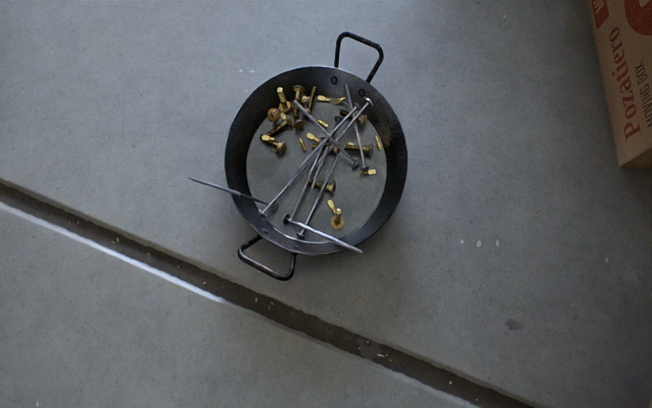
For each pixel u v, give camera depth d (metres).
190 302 0.683
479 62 0.833
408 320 0.682
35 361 0.652
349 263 0.708
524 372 0.661
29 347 0.657
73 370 0.649
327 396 0.645
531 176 0.762
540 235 0.729
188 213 0.728
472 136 0.783
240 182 0.725
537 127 0.792
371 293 0.694
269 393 0.645
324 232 0.720
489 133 0.786
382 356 0.669
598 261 0.717
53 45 0.825
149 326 0.671
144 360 0.655
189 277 0.702
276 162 0.757
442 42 0.845
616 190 0.757
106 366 0.651
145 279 0.693
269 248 0.712
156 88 0.800
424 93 0.809
